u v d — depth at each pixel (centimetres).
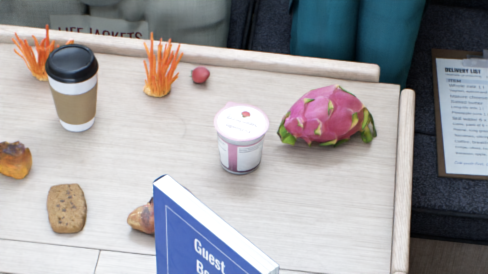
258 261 115.3
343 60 181.7
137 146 156.7
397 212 149.7
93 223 147.5
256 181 154.0
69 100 152.2
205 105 162.7
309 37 179.2
